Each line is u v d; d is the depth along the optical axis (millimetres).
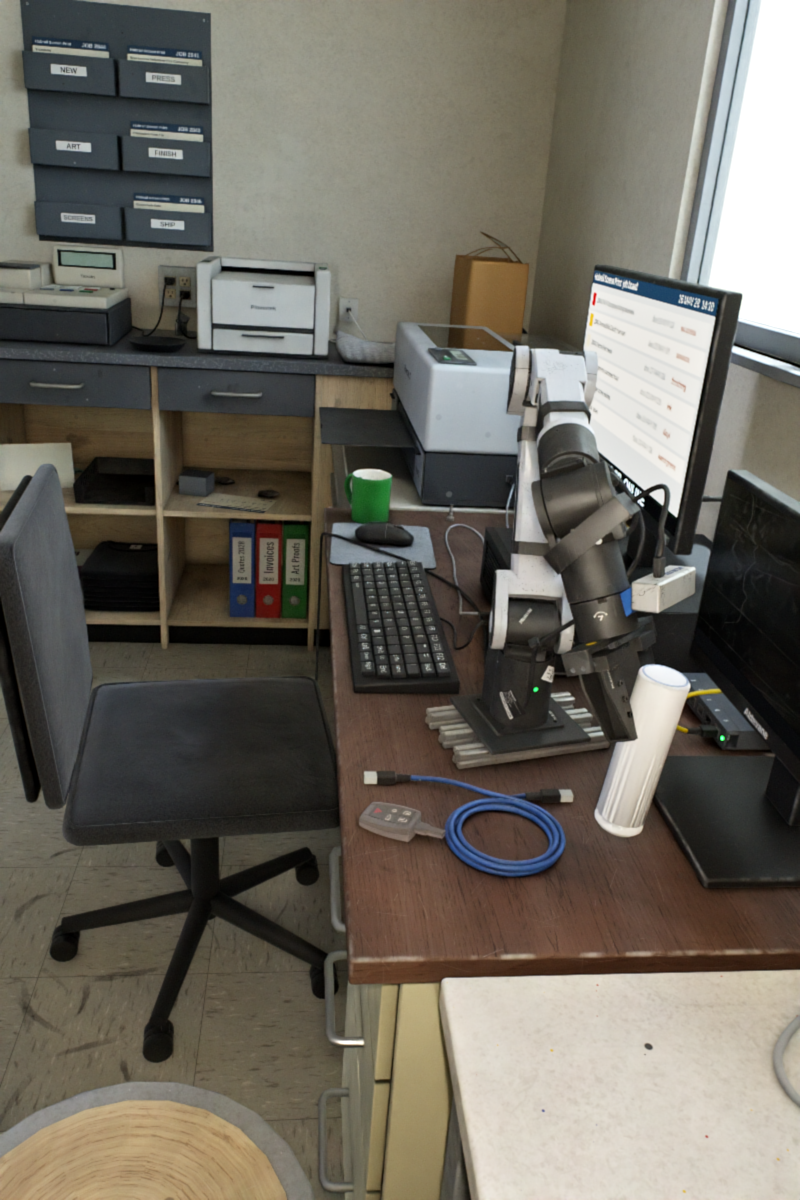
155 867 1970
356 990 1142
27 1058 1519
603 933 822
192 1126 839
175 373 2573
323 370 2597
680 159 1900
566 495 823
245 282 2542
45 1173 790
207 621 2901
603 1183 607
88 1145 816
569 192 2697
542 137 2913
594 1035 718
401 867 886
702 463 1087
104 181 2840
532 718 1080
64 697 1407
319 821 1446
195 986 1681
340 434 2164
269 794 1468
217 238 2938
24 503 1361
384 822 926
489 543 1505
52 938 1717
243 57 2750
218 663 2851
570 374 975
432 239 3001
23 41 2678
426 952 786
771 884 891
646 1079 684
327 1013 1051
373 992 916
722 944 819
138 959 1731
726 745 1127
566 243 2715
